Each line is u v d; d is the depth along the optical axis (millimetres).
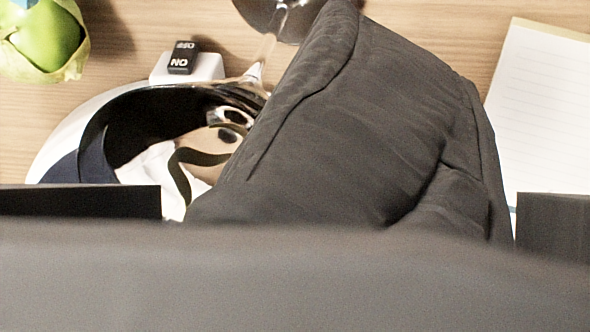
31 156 692
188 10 593
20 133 682
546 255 122
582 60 546
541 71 556
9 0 520
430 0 554
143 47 616
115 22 610
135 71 629
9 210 108
